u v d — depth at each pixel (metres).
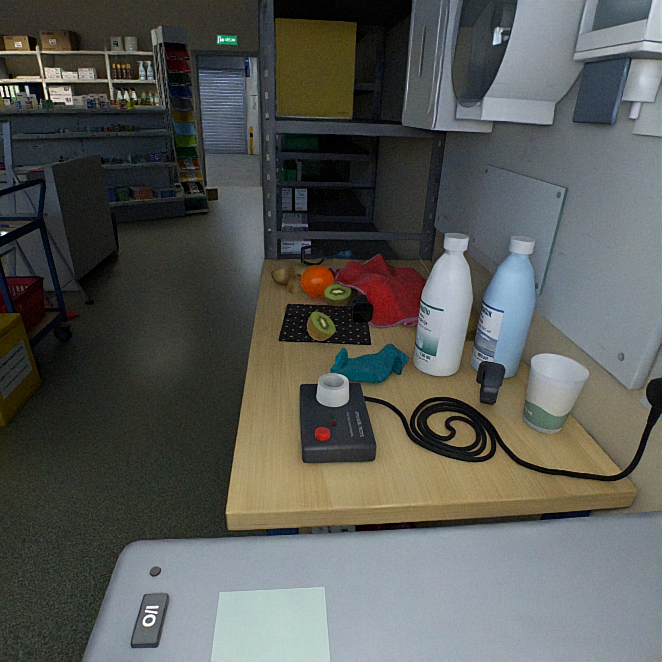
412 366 0.754
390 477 0.523
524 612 0.242
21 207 3.033
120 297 3.252
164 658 0.215
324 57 1.558
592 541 0.286
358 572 0.263
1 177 2.953
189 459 1.790
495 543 0.283
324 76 1.586
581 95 0.456
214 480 1.695
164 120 5.513
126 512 1.541
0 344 1.884
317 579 0.258
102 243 3.788
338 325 0.882
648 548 0.281
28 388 2.093
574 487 0.515
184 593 0.247
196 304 3.182
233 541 0.280
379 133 1.173
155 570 0.257
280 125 1.144
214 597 0.245
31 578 1.299
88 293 3.302
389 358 0.735
